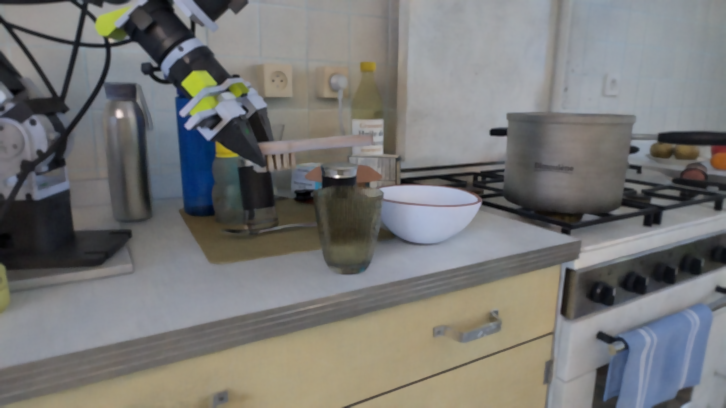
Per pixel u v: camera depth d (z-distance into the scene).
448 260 0.623
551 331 0.782
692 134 0.797
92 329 0.430
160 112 0.944
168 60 0.538
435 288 0.587
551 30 1.351
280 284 0.537
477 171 1.343
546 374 0.799
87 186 0.891
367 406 0.609
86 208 0.881
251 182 0.707
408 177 1.204
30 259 0.547
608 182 0.828
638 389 0.811
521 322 0.737
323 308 0.508
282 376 0.534
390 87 1.205
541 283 0.743
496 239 0.718
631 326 0.875
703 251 0.963
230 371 0.500
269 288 0.526
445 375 0.672
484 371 0.715
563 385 0.805
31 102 0.541
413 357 0.633
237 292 0.514
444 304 0.643
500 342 0.720
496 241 0.708
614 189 0.839
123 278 0.550
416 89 1.155
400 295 0.560
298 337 0.534
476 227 0.784
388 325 0.599
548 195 0.844
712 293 1.026
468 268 0.609
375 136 1.062
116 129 0.755
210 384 0.491
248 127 0.556
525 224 0.806
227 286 0.530
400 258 0.629
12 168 0.540
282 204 0.919
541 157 0.839
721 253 0.979
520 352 0.751
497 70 1.277
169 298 0.497
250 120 0.599
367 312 0.540
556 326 0.800
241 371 0.506
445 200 0.763
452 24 1.171
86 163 0.897
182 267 0.587
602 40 1.592
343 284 0.540
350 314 0.528
